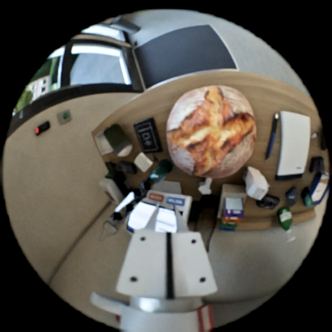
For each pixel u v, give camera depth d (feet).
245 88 0.346
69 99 0.928
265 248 0.495
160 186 1.394
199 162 0.538
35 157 0.542
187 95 0.452
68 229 1.111
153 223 0.450
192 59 1.608
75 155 1.439
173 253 0.241
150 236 0.306
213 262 0.743
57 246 0.656
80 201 1.541
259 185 0.483
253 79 0.249
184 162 0.642
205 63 1.562
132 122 0.987
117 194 1.550
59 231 0.878
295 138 0.221
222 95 0.317
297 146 0.228
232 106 0.301
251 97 0.363
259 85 0.250
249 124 0.345
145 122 0.877
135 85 2.602
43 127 0.569
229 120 0.331
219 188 0.984
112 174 1.603
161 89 0.647
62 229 0.968
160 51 1.621
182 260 0.213
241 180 0.797
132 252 0.224
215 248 0.905
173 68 2.102
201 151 0.487
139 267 0.176
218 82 0.429
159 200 1.137
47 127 0.664
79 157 1.533
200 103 0.388
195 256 0.226
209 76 0.426
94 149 1.857
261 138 0.495
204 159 0.514
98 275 0.639
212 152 0.467
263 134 0.467
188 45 1.149
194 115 0.422
